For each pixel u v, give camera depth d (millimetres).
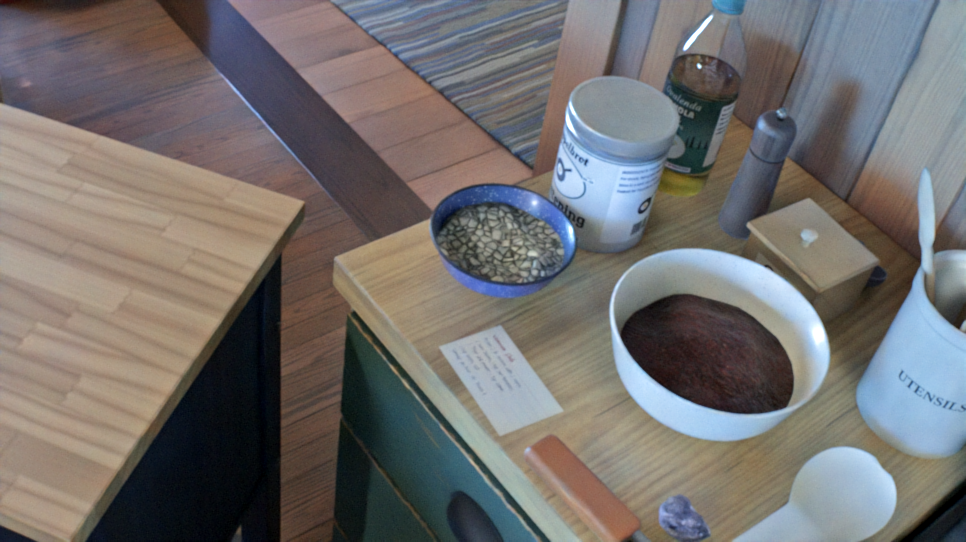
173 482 1236
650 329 1140
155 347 1108
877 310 1282
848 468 1089
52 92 2835
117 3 3169
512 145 2892
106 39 3033
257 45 3094
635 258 1294
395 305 1192
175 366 1094
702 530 1015
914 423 1097
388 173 2763
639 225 1286
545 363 1159
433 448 1198
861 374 1204
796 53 1412
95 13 3119
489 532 1142
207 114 2845
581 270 1267
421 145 2861
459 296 1213
